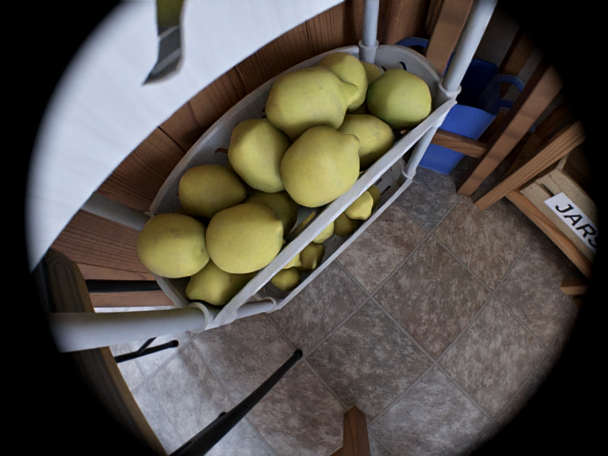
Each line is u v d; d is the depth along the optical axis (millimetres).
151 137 269
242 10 56
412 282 584
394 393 498
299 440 488
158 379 588
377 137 239
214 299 238
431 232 618
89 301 172
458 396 466
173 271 204
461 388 471
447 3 247
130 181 287
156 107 62
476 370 479
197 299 242
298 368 555
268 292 539
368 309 580
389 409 486
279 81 205
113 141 58
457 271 572
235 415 243
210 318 236
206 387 566
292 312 607
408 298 572
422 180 672
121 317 134
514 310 508
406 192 667
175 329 186
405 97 233
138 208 329
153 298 532
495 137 427
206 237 215
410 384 499
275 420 514
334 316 587
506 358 472
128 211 246
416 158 457
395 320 560
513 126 366
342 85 212
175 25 77
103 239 310
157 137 276
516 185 447
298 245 221
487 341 498
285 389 540
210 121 321
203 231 225
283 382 547
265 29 67
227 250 201
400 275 595
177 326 188
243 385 557
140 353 460
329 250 567
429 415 463
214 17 53
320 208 325
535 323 483
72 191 57
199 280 237
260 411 527
